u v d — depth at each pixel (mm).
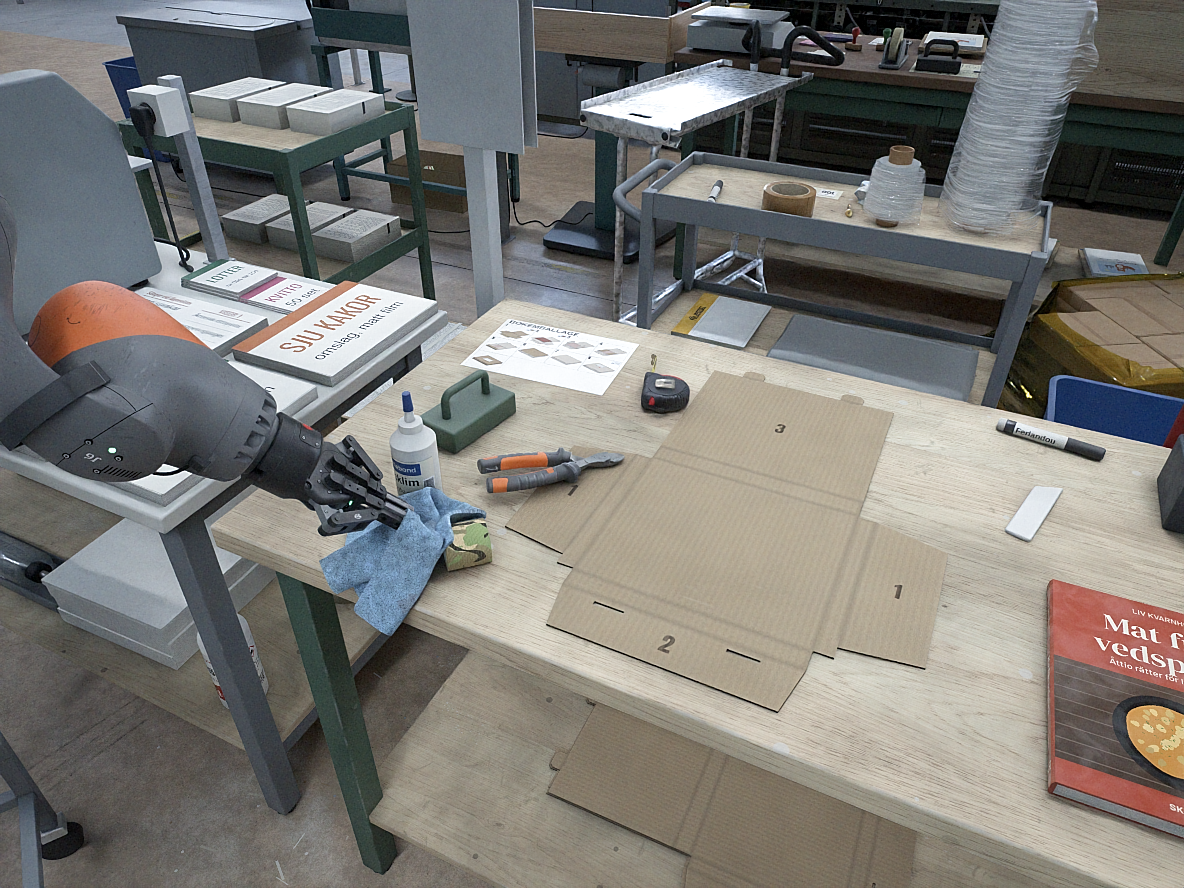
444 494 1009
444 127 1381
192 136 1577
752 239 3411
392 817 1375
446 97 1350
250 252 2371
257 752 1461
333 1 3790
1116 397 1885
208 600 1242
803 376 1290
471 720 1528
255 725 1420
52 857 1502
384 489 880
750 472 1086
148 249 1605
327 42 3890
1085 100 2558
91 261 1507
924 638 859
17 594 1778
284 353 1377
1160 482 1060
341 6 3840
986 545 979
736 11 3031
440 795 1407
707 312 2076
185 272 1685
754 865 1304
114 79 4613
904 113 2874
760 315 2064
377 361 1401
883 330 2016
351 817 1402
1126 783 711
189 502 1108
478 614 887
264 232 2420
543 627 873
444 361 1321
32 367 625
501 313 1458
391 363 1436
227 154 2019
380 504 861
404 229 2520
